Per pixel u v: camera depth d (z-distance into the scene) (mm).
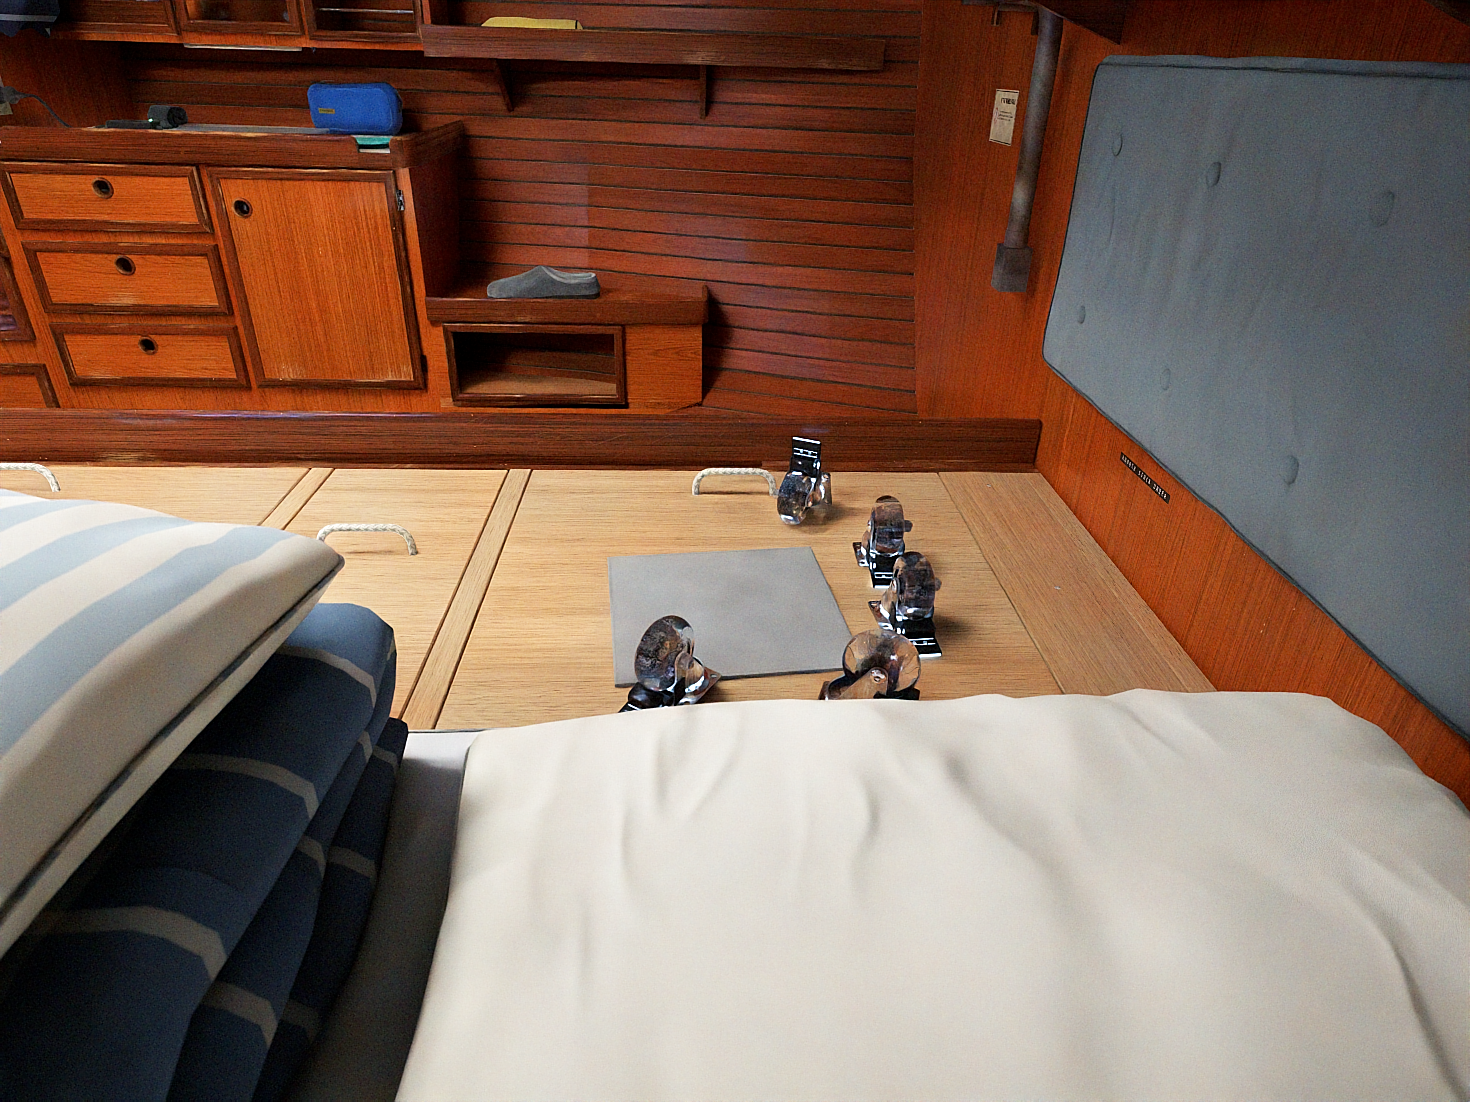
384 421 1364
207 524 465
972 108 1776
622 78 2330
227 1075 359
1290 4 830
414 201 2057
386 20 2364
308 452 1382
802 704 575
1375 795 517
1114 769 514
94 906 354
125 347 2161
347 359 2199
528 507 1257
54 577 378
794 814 468
